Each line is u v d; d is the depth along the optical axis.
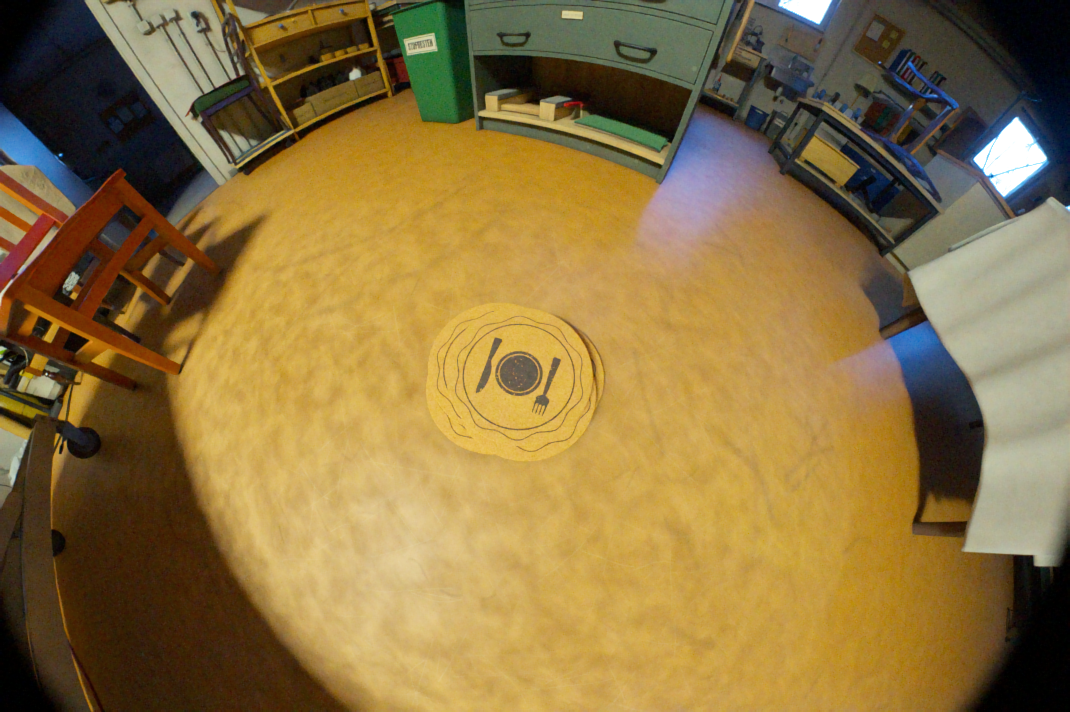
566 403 0.304
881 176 0.928
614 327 0.432
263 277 0.510
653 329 0.431
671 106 0.678
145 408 0.320
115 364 0.374
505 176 0.664
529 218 0.565
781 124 1.507
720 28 0.231
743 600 0.213
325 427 0.348
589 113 0.783
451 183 0.650
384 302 0.456
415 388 0.382
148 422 0.304
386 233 0.552
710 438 0.341
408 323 0.435
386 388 0.381
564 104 0.659
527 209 0.582
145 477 0.241
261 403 0.359
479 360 0.329
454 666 0.197
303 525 0.274
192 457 0.291
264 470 0.305
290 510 0.282
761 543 0.252
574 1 0.327
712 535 0.272
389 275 0.487
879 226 0.682
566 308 0.448
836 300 0.501
